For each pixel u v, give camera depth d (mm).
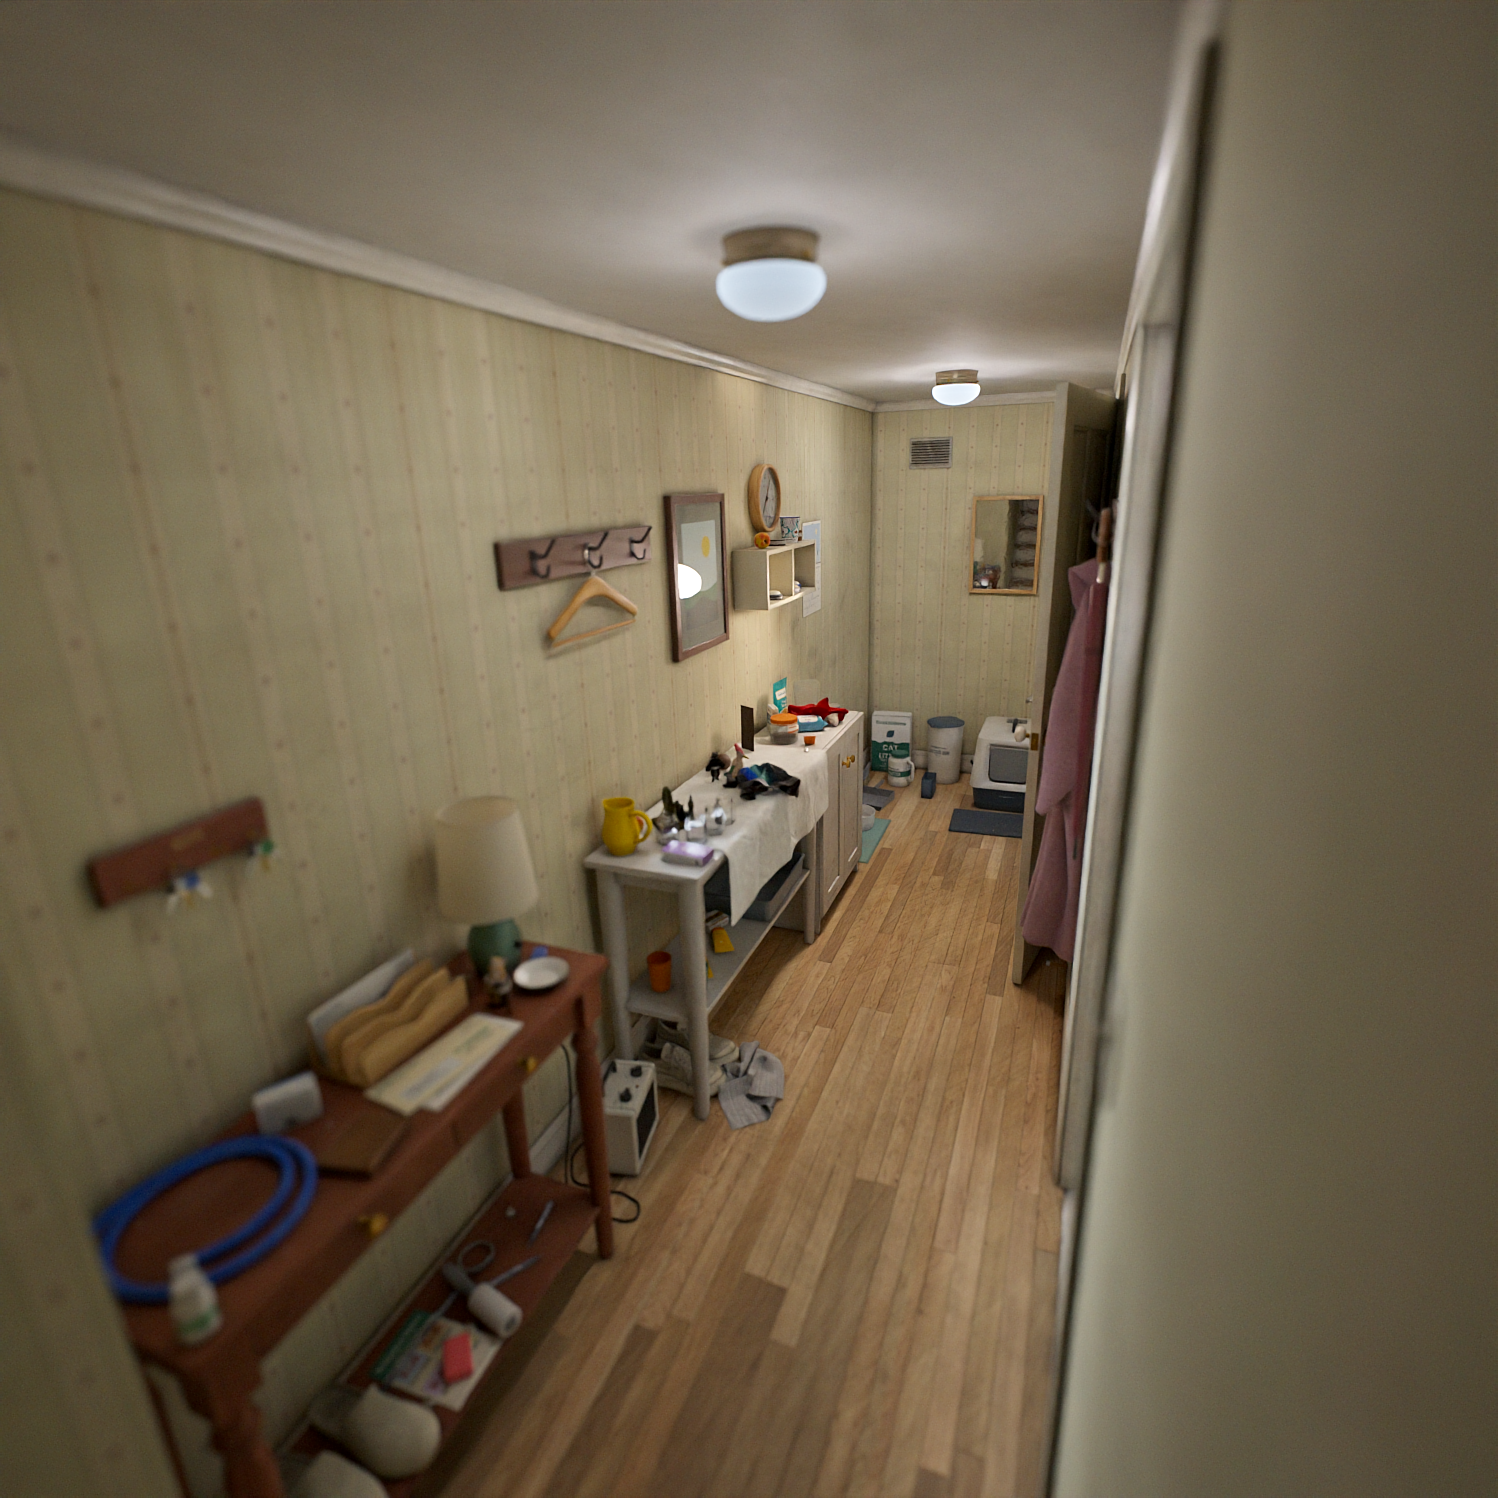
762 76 895
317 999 1511
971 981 3058
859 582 4851
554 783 2149
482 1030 1560
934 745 4970
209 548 1255
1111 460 3075
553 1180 2019
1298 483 292
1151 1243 474
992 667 4964
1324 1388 190
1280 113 393
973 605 4902
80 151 1035
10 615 1030
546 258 1581
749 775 2740
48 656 1071
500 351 1819
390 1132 1303
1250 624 354
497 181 1178
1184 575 613
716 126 1018
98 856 1147
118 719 1156
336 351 1432
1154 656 800
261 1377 1085
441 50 823
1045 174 1214
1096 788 1848
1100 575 2024
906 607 5051
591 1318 1859
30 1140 770
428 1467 1586
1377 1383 162
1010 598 4814
